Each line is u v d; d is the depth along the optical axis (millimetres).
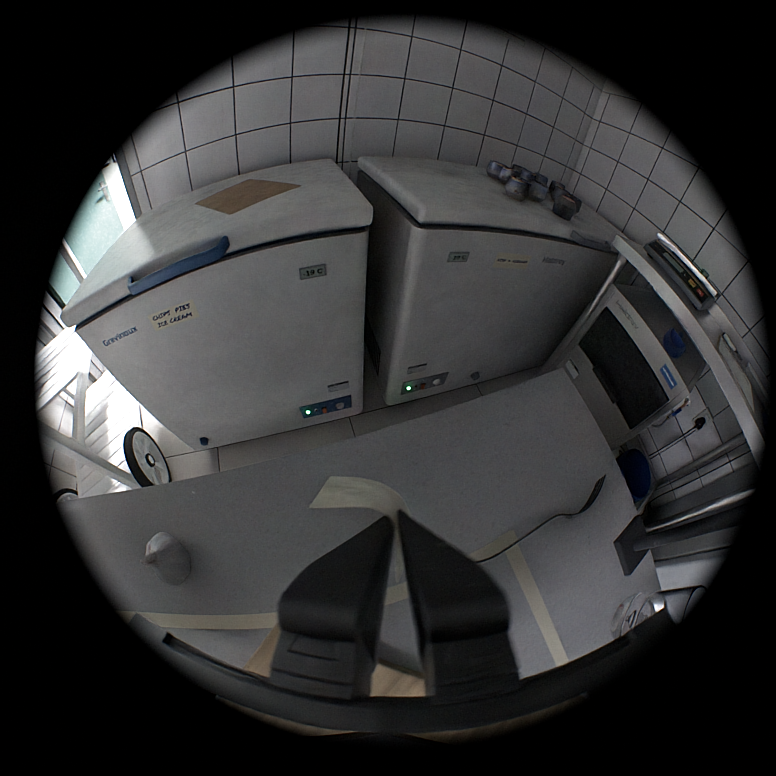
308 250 455
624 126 522
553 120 696
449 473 246
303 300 550
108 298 275
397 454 251
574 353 899
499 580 190
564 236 608
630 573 172
